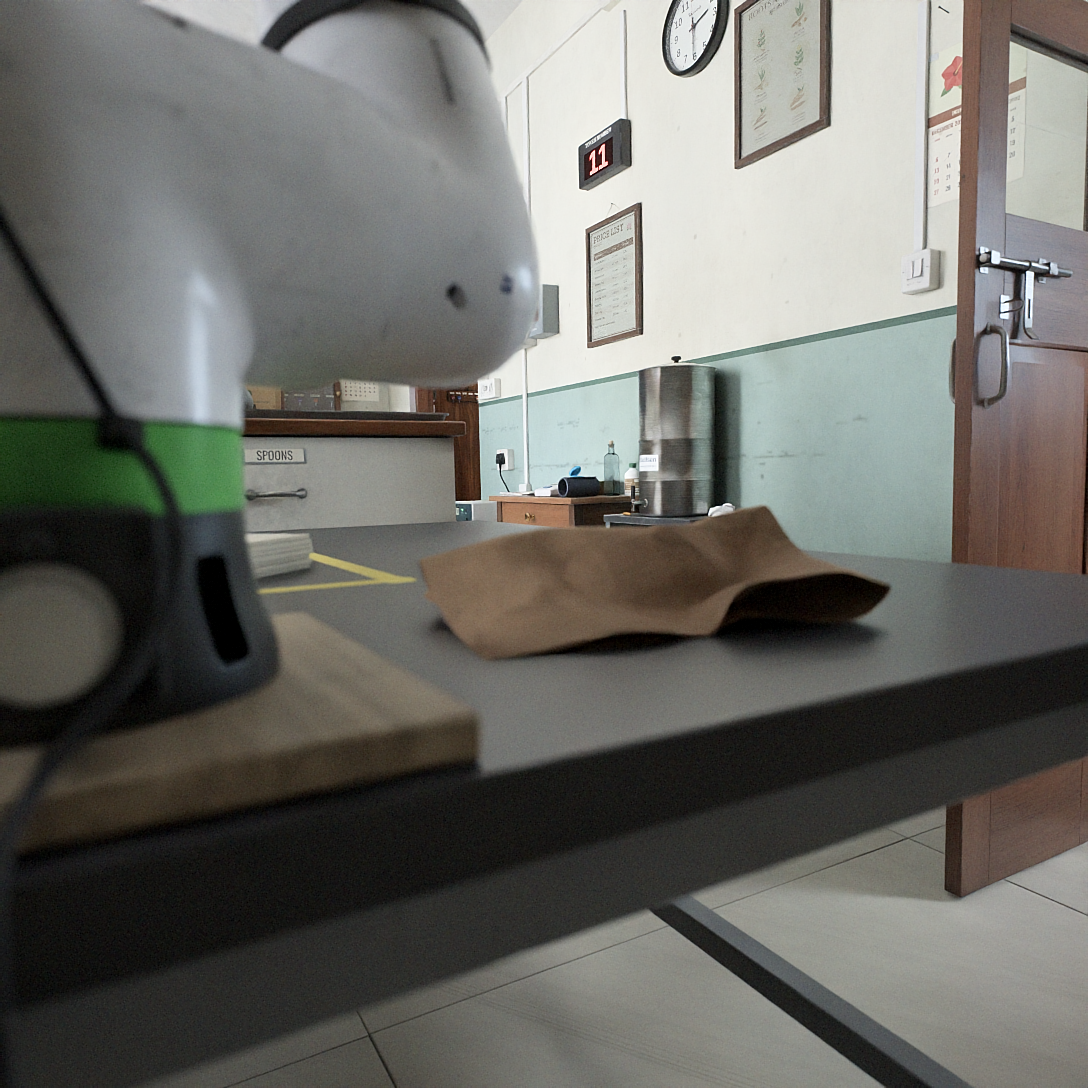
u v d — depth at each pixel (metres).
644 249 2.998
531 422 3.828
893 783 0.358
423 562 0.538
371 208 0.317
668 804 0.282
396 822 0.233
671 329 2.890
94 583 0.205
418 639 0.455
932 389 2.020
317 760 0.232
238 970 0.223
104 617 0.206
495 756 0.263
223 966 0.221
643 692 0.336
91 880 0.195
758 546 0.572
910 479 2.088
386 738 0.242
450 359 0.397
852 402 2.231
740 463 2.625
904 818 0.364
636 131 2.999
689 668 0.375
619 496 2.932
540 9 3.539
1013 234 1.447
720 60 2.598
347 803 0.227
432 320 0.367
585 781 0.264
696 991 1.255
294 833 0.218
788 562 0.537
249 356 0.319
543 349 3.689
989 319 1.427
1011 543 1.507
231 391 0.296
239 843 0.211
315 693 0.285
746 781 0.300
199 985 0.218
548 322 3.525
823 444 2.327
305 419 1.547
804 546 2.411
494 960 0.263
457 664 0.393
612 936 1.409
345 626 0.500
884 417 2.145
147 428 0.257
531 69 3.611
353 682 0.299
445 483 1.714
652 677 0.360
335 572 0.790
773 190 2.435
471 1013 1.214
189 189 0.264
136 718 0.247
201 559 0.288
